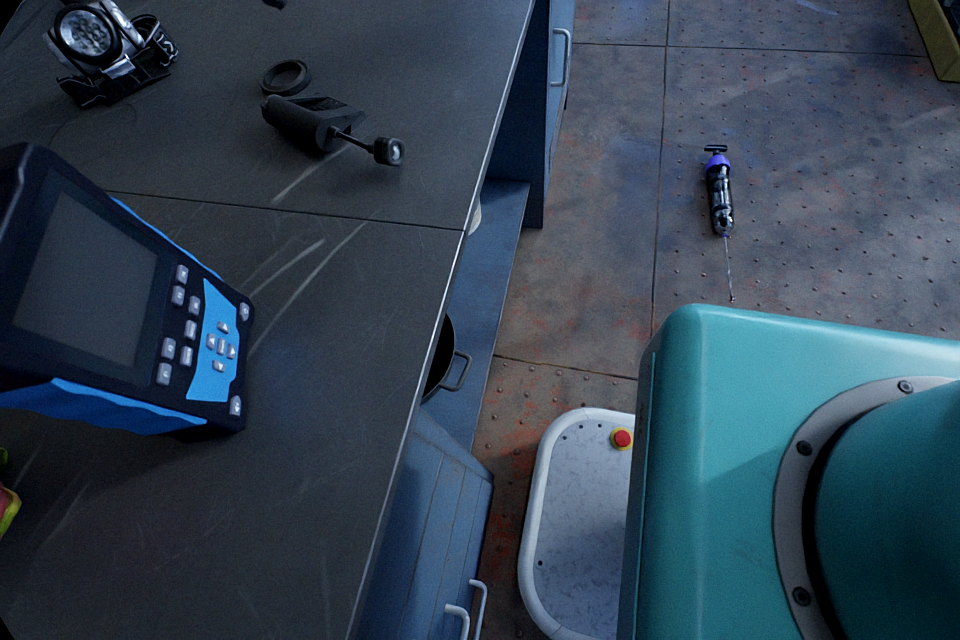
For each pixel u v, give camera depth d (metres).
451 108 0.323
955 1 1.470
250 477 0.215
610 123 1.546
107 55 0.333
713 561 0.151
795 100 1.509
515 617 0.920
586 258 1.302
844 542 0.129
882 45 1.592
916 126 1.406
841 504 0.134
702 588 0.148
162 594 0.195
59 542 0.210
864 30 1.638
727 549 0.152
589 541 0.756
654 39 1.735
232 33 0.401
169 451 0.225
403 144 0.286
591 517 0.773
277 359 0.243
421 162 0.300
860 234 1.249
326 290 0.260
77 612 0.195
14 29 0.467
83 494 0.219
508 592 0.942
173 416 0.180
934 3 1.525
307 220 0.287
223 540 0.203
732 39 1.688
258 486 0.212
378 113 0.329
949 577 0.096
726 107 1.527
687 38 1.718
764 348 0.183
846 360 0.177
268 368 0.241
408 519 0.324
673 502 0.164
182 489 0.215
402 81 0.343
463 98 0.327
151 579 0.198
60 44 0.319
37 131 0.364
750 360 0.181
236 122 0.341
